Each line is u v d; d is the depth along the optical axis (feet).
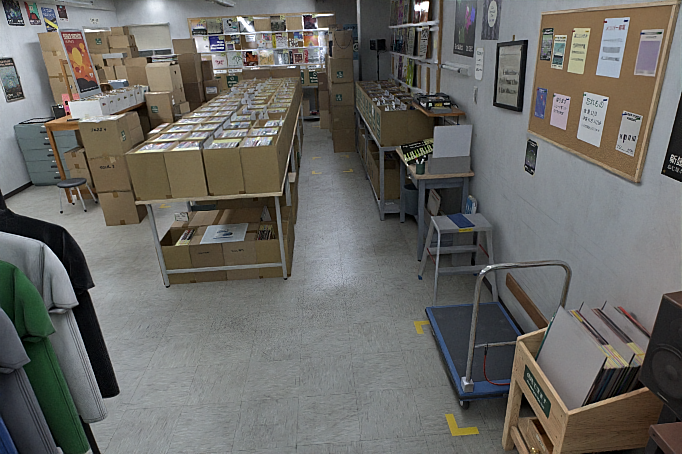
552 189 7.227
